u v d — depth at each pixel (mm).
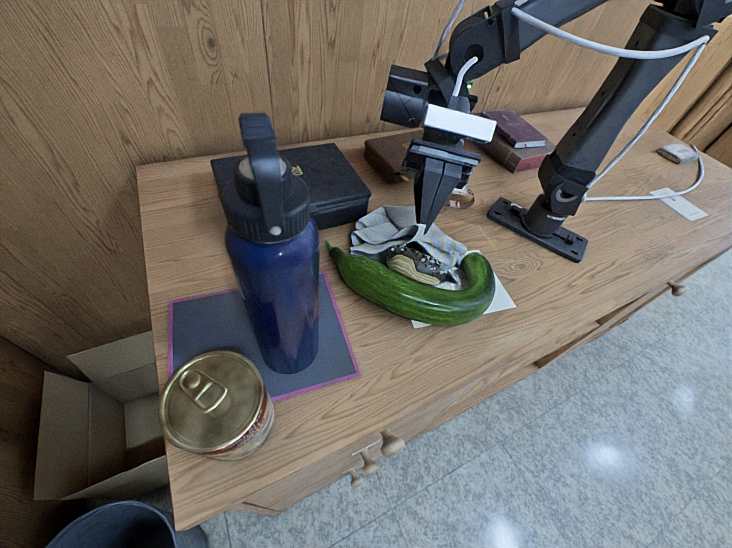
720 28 1501
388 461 1035
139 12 461
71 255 693
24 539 654
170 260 475
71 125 524
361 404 379
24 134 505
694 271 1005
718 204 782
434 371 416
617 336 1464
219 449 240
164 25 484
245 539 872
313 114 697
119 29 465
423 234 484
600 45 316
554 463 1091
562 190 506
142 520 784
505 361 438
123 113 544
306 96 661
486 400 1201
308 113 691
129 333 955
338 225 563
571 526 981
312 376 389
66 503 804
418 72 449
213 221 535
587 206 701
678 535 997
